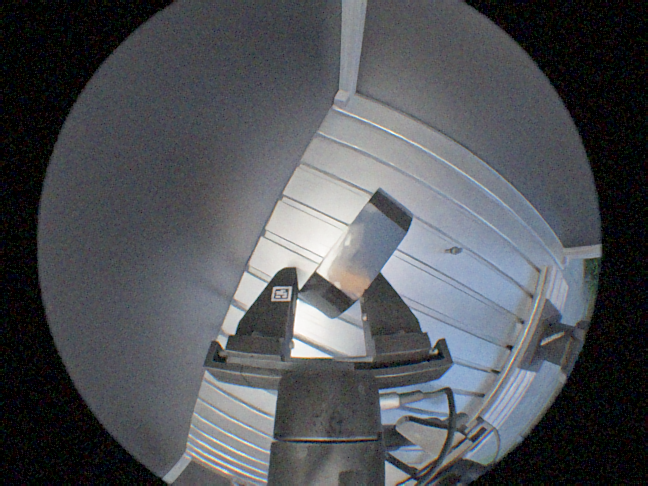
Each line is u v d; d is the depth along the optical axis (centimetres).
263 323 13.6
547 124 10.5
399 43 15.7
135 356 10.2
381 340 11.5
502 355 25.1
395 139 29.1
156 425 13.4
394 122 28.1
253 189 19.8
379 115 28.2
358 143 28.1
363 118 28.3
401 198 27.4
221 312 25.5
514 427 89.0
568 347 10.4
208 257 17.2
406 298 27.8
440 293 26.5
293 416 7.7
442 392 9.5
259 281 27.6
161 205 9.6
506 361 24.7
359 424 7.2
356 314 26.8
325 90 22.9
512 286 25.8
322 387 8.6
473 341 25.7
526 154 18.4
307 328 27.0
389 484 10.4
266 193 23.3
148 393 12.1
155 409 13.4
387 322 13.2
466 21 6.7
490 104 16.4
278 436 7.2
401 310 13.9
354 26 14.3
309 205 27.9
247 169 16.9
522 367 20.2
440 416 25.0
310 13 9.8
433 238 26.9
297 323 27.1
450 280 27.7
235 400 26.8
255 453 25.8
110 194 5.9
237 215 19.2
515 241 26.2
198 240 14.7
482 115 19.0
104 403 5.1
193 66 6.3
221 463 25.7
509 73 9.5
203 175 12.0
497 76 11.5
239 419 26.5
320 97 22.8
